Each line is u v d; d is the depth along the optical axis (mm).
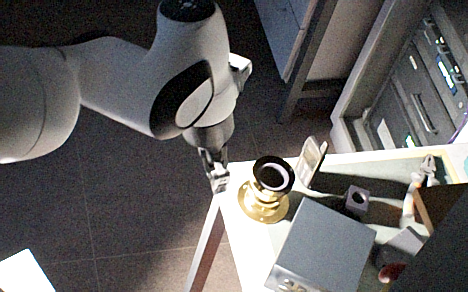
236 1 3163
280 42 2662
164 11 958
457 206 689
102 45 976
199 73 955
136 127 962
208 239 1736
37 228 2387
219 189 1203
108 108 968
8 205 2414
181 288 2363
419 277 760
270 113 2845
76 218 2434
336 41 2582
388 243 1526
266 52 3025
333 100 2945
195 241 2468
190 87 942
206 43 964
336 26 2521
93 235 2410
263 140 2764
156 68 938
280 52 2668
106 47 974
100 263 2359
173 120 942
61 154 2563
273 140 2773
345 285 1392
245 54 2997
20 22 2868
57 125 748
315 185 1620
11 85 694
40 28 2870
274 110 2858
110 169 2566
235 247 1502
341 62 2679
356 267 1419
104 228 2432
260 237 1520
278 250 1510
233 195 1566
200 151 1143
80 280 2314
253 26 3097
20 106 699
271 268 1403
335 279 1395
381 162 1692
